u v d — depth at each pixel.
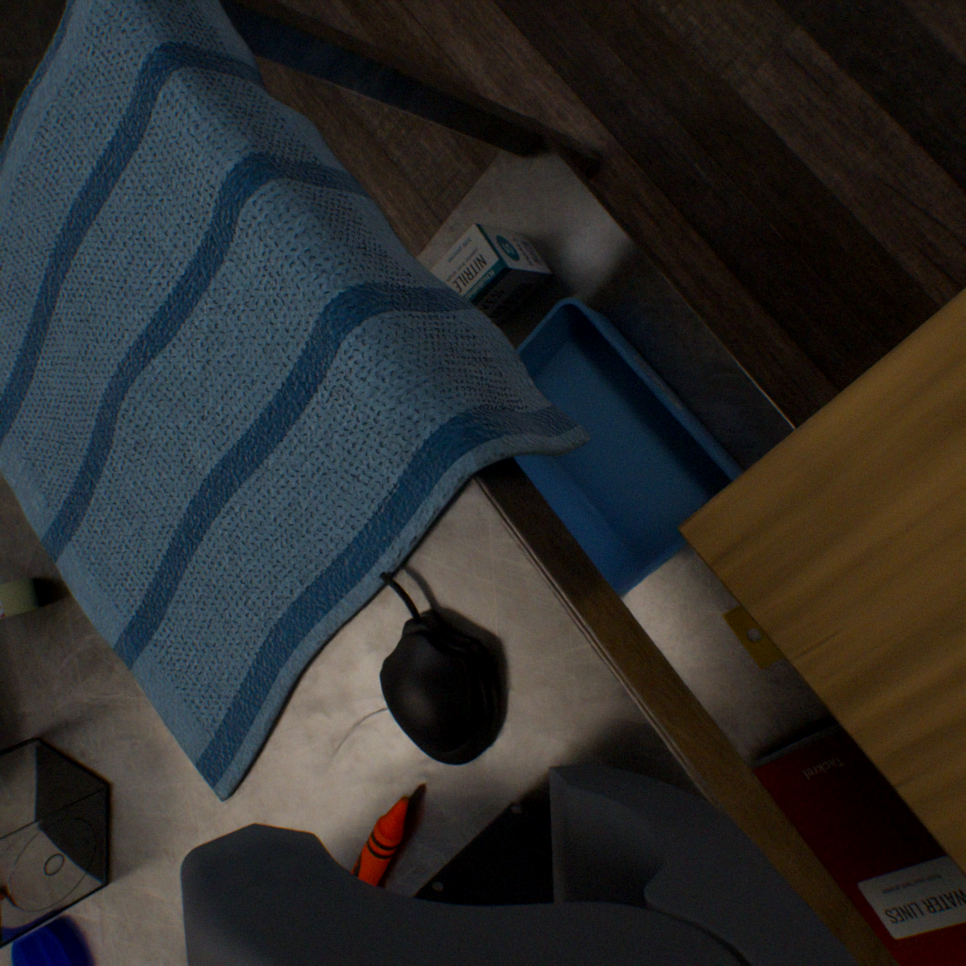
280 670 0.432
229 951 0.126
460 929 0.126
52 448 0.508
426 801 0.401
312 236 0.388
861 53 1.050
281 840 0.168
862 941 0.334
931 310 1.052
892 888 0.904
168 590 0.469
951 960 0.881
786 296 1.136
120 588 0.493
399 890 0.418
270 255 0.392
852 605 0.380
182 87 0.411
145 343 0.449
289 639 0.426
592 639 0.344
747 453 0.993
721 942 0.122
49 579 0.536
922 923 0.892
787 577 0.392
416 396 0.364
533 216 1.090
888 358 0.358
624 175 1.226
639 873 0.162
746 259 1.156
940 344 0.348
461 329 0.412
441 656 0.364
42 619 0.546
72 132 0.459
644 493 1.061
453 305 0.423
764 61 1.109
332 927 0.127
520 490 0.383
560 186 1.066
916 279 1.056
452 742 0.369
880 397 0.362
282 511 0.417
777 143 1.116
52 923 0.588
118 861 0.542
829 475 0.377
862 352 1.099
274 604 0.429
